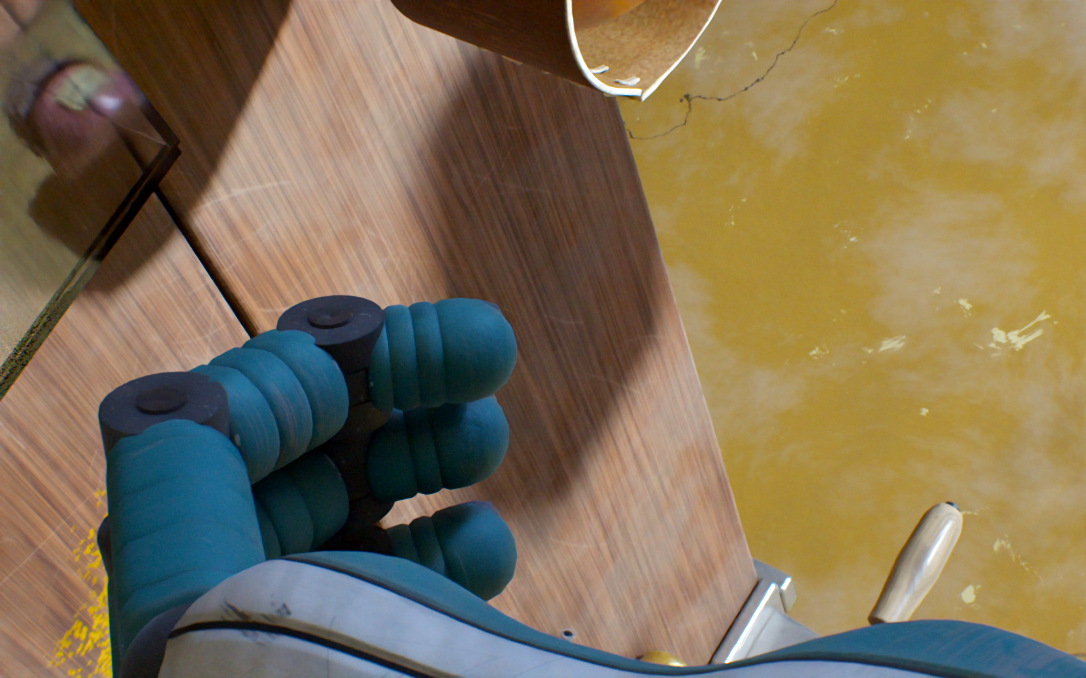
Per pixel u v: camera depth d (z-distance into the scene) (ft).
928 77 5.395
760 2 5.702
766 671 0.490
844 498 4.715
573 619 2.882
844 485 4.735
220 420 0.708
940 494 4.660
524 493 2.576
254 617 0.549
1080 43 5.337
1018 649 0.476
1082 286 4.896
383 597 0.548
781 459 4.817
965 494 4.645
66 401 1.710
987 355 4.847
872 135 5.325
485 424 0.817
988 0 5.502
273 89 1.795
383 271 2.074
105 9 1.570
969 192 5.141
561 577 2.785
